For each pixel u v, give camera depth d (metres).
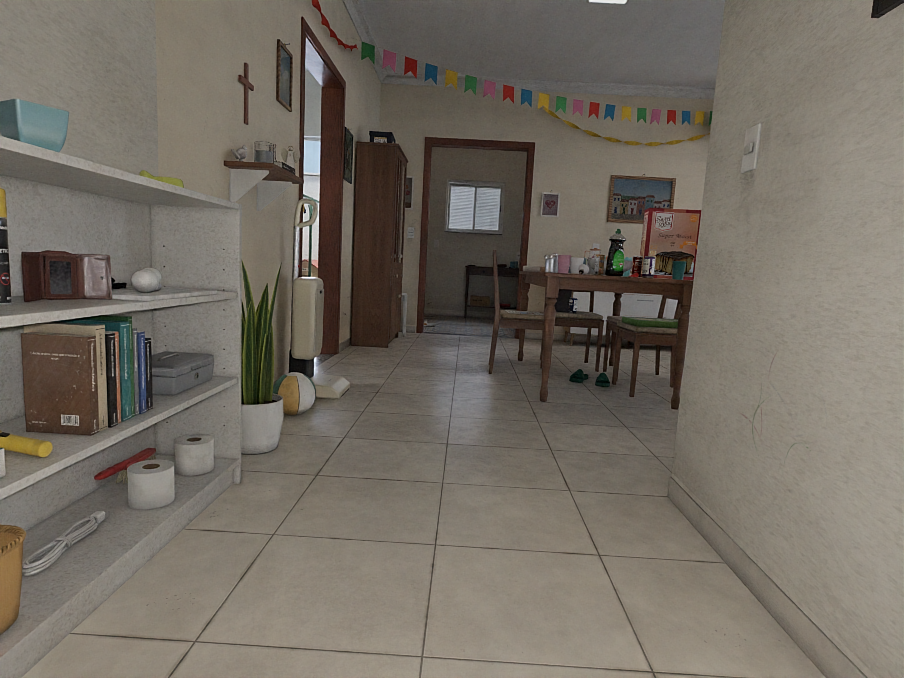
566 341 6.368
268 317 2.162
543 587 1.364
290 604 1.243
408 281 6.327
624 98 6.001
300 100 3.309
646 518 1.789
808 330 1.231
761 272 1.441
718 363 1.655
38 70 1.334
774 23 1.447
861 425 1.053
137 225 1.702
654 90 5.943
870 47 1.086
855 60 1.127
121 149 1.664
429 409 3.006
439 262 8.813
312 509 1.723
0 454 0.942
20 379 1.284
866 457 1.035
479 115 6.062
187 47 2.007
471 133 6.090
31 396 1.177
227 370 1.833
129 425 1.269
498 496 1.899
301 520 1.646
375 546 1.518
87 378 1.168
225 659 1.063
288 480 1.938
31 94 1.317
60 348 1.161
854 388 1.077
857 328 1.078
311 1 3.427
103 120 1.576
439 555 1.489
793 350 1.283
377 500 1.814
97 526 1.366
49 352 1.163
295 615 1.205
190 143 2.066
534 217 6.196
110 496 1.535
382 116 6.089
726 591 1.391
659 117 5.666
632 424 2.924
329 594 1.288
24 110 0.993
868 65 1.088
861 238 1.080
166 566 1.367
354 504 1.774
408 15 4.567
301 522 1.633
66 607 1.067
